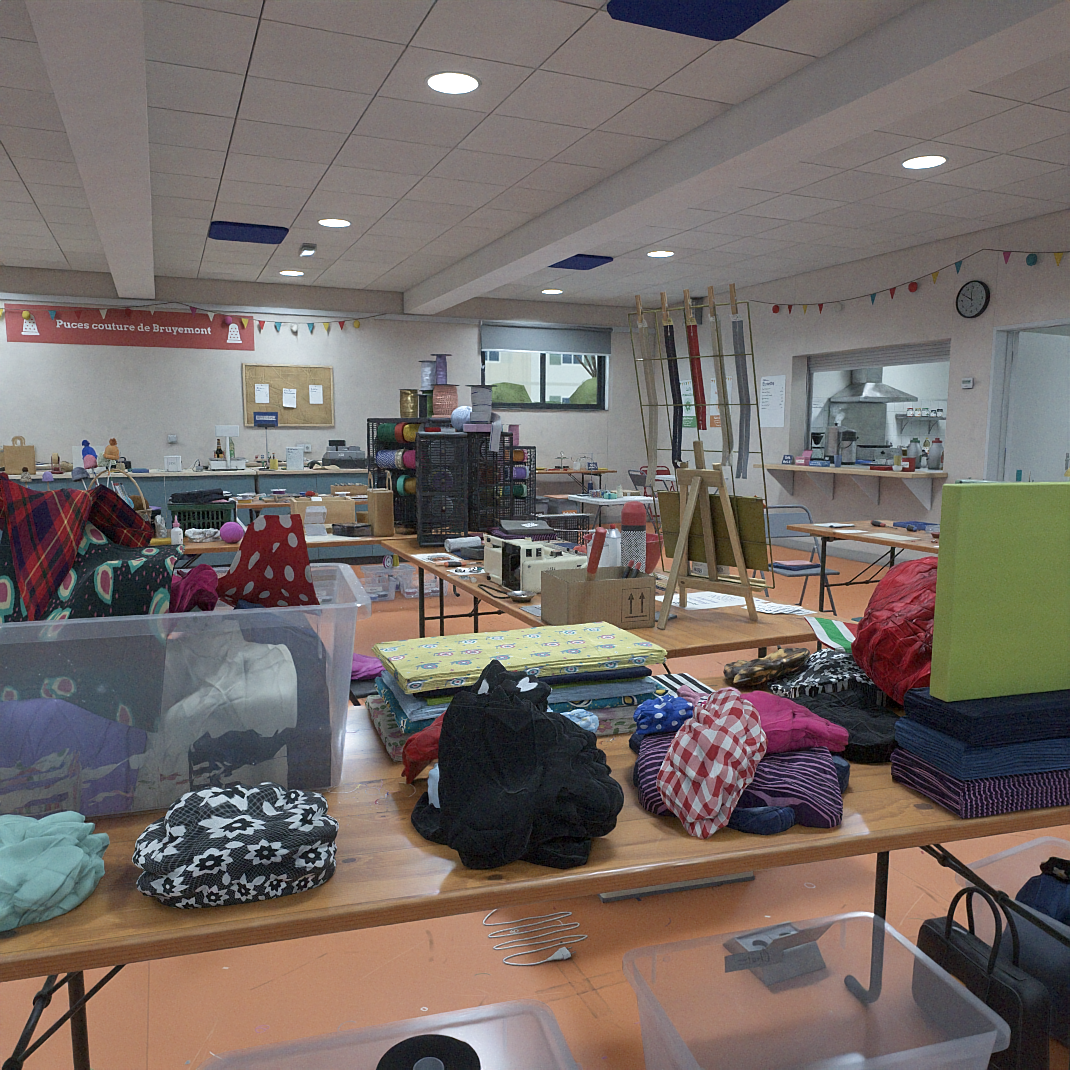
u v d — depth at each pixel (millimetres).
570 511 8996
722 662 4712
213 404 9487
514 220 6670
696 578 2428
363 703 3997
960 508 1145
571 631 1640
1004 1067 1665
